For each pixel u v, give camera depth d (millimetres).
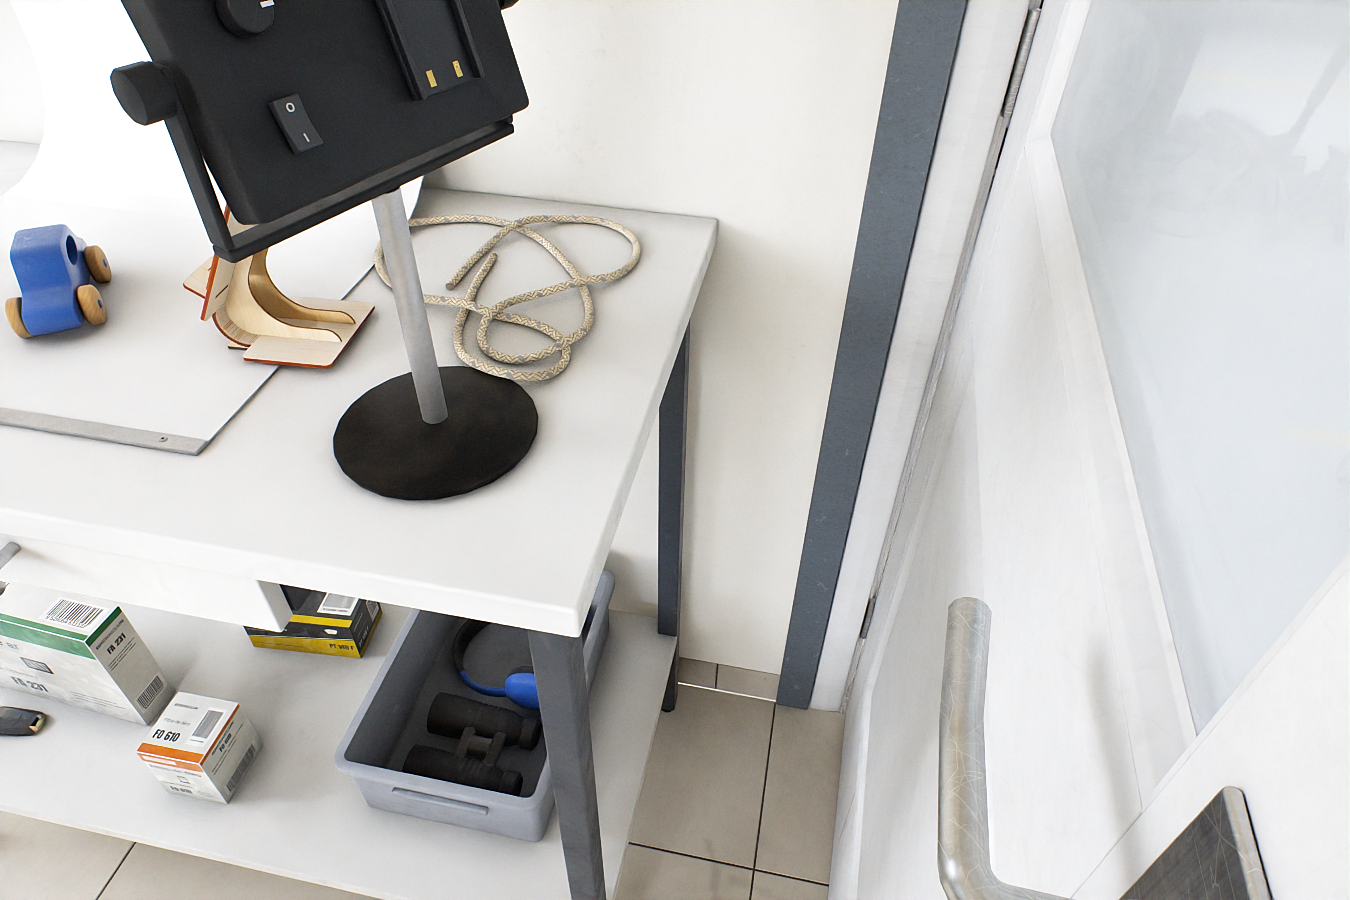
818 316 942
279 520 554
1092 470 391
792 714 1434
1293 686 206
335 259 802
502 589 515
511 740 1114
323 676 1218
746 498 1149
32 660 1105
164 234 832
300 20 405
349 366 681
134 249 809
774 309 947
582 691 652
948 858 258
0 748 1127
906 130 787
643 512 1208
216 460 595
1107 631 332
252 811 1071
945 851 260
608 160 871
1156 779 277
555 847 1045
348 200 469
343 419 618
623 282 786
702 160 851
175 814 1066
